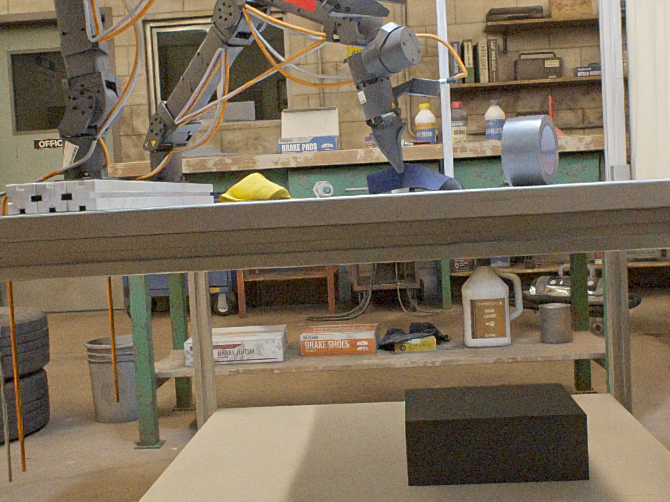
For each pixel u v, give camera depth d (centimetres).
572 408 156.6
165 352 456.1
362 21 145.3
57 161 649.1
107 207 121.6
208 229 91.7
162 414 321.1
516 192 89.3
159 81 636.7
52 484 245.5
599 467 159.5
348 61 147.9
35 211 118.2
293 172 269.2
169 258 93.3
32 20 629.6
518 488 150.9
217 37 162.9
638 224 90.5
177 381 326.1
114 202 124.7
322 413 210.9
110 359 307.7
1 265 95.4
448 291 555.5
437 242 92.1
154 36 634.9
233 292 618.4
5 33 645.7
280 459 175.5
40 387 304.6
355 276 553.9
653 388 318.8
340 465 169.4
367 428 195.1
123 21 123.6
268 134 624.1
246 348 289.3
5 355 289.1
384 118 141.2
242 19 159.8
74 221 92.6
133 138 629.6
